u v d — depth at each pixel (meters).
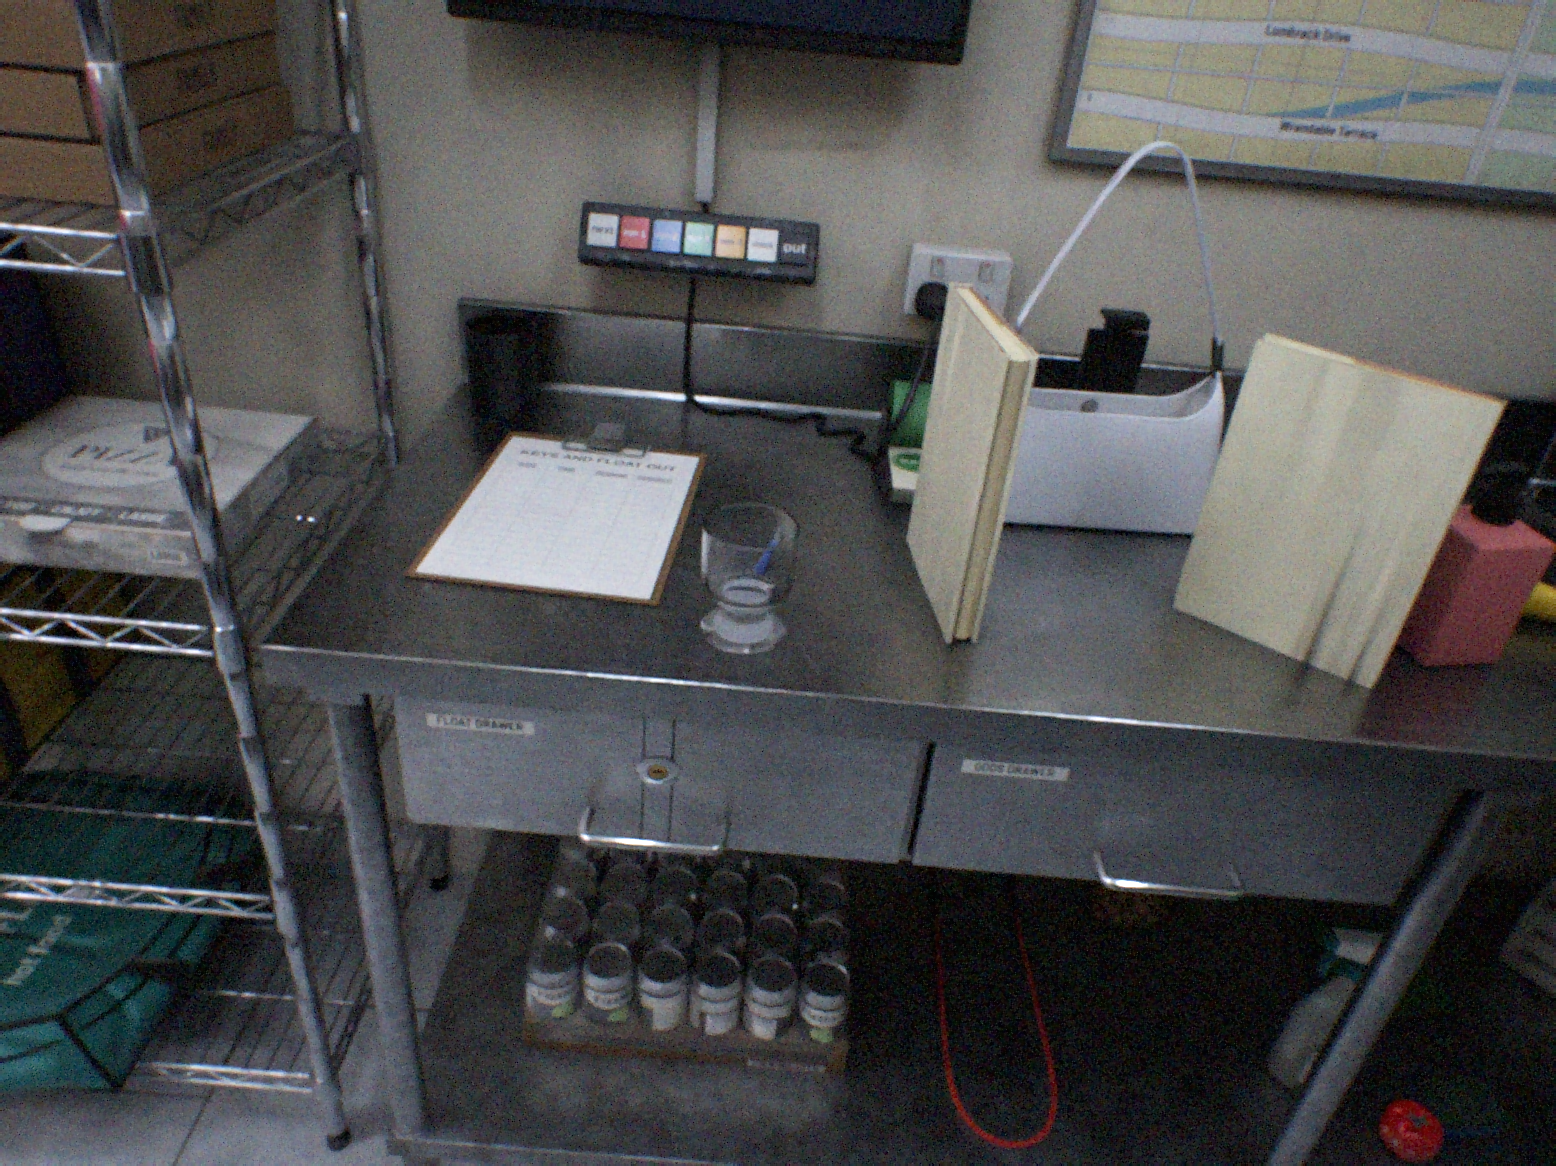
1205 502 0.981
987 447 0.857
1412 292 1.290
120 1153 1.413
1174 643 0.986
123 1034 1.333
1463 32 1.132
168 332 0.863
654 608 0.963
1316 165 1.203
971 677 0.915
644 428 1.286
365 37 1.185
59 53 0.822
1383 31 1.133
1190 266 1.283
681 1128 1.294
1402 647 1.007
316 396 1.405
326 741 1.700
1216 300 1.303
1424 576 0.894
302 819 1.759
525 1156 1.264
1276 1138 1.243
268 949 1.694
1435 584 0.967
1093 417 1.096
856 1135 1.305
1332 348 1.329
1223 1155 1.322
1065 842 0.968
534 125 1.226
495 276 1.316
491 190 1.264
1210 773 0.922
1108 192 1.004
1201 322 1.317
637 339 1.329
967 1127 1.325
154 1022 1.384
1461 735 0.903
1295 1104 1.208
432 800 0.967
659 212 1.233
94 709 1.690
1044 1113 1.349
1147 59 1.154
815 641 0.941
